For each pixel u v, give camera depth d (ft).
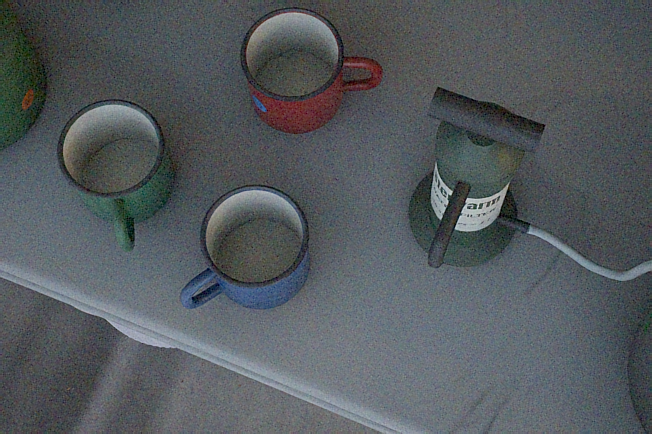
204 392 5.806
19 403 5.818
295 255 3.463
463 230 3.309
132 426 5.765
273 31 3.519
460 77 3.642
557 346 3.368
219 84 3.659
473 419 3.310
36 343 5.910
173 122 3.623
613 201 3.501
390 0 3.734
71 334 5.919
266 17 3.435
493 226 3.392
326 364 3.371
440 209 3.260
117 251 3.497
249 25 3.720
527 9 3.709
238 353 3.390
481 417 3.311
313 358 3.377
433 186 3.237
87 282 3.469
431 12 3.716
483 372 3.351
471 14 3.709
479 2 3.722
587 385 3.331
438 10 3.717
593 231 3.473
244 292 3.259
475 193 3.032
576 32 3.678
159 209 3.511
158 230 3.514
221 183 3.555
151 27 3.728
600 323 3.386
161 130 3.334
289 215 3.368
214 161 3.578
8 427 5.783
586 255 3.451
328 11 3.728
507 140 2.814
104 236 3.513
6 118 3.469
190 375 5.835
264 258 3.463
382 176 3.547
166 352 5.875
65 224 3.528
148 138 3.551
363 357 3.374
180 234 3.508
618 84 3.619
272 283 3.180
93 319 5.940
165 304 3.441
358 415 3.381
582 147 3.557
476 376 3.348
